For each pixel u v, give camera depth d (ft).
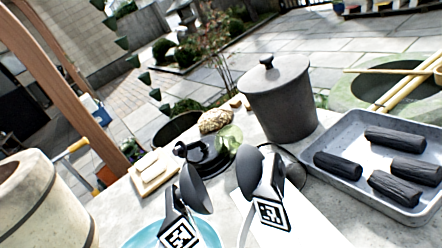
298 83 1.558
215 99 8.447
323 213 1.258
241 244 0.435
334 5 10.395
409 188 1.055
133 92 14.676
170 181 2.023
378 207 1.101
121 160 4.929
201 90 10.171
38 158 1.412
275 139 1.821
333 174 1.408
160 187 2.014
